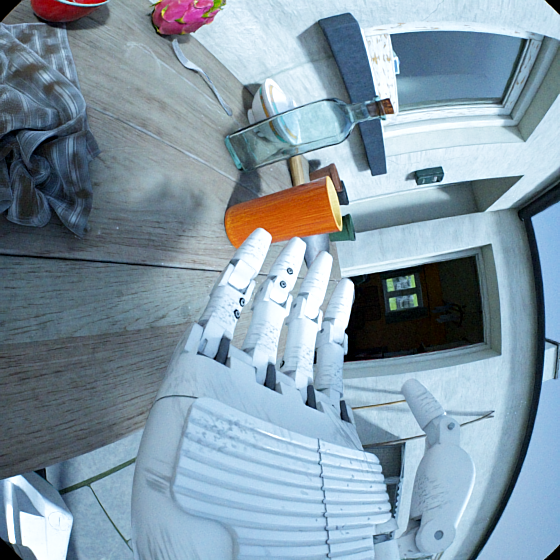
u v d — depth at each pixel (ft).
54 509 0.698
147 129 0.679
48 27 0.192
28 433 0.242
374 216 7.069
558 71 0.617
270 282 0.390
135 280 0.620
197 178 0.923
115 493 2.051
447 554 4.266
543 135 1.570
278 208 0.956
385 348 18.378
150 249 0.683
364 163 2.882
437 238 5.962
